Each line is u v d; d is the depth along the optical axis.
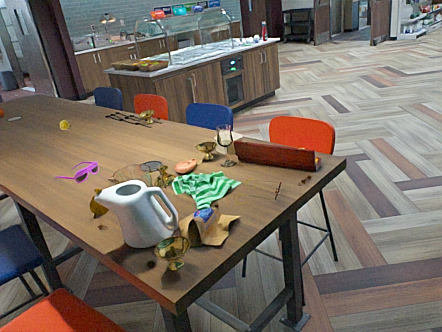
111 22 7.842
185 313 1.195
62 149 1.918
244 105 5.344
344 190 3.003
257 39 5.255
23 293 2.292
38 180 1.593
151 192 1.079
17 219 3.135
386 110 4.652
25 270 1.494
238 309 1.998
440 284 2.008
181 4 9.118
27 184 1.568
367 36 10.491
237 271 2.269
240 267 2.299
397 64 6.909
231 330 1.879
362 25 12.965
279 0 10.922
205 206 1.222
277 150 1.422
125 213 1.025
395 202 2.769
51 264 2.146
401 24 9.297
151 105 2.947
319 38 9.957
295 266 1.729
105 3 7.667
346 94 5.477
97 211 1.261
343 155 3.599
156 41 8.016
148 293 0.957
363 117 4.509
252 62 5.194
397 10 9.059
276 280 2.165
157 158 1.676
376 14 8.752
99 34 7.303
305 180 1.319
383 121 4.316
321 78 6.540
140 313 2.045
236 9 9.829
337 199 2.892
